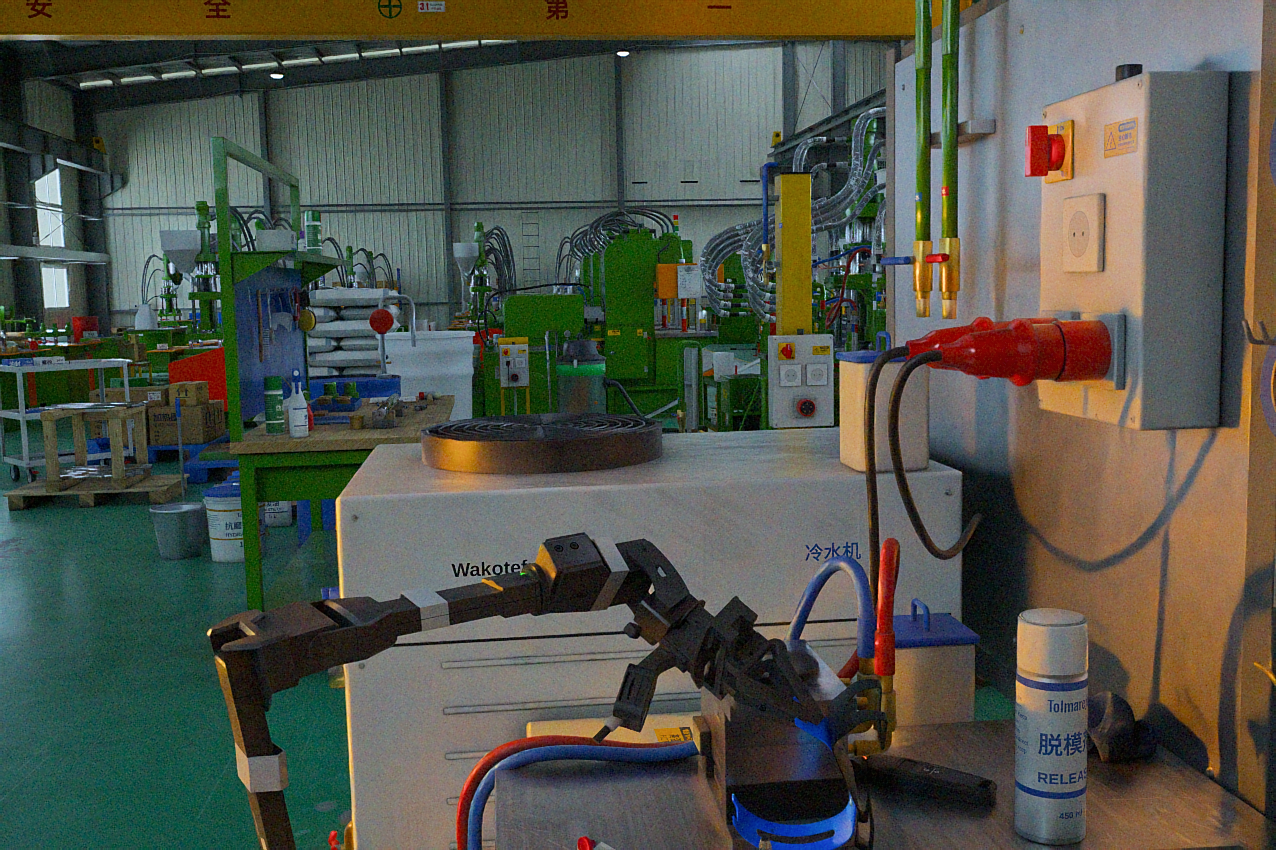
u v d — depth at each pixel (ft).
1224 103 4.130
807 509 5.956
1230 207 4.163
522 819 4.151
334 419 16.342
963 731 4.862
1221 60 4.183
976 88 6.282
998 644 6.263
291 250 14.177
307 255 15.025
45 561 21.063
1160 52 4.559
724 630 3.423
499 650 5.851
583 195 110.672
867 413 4.707
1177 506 4.557
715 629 3.428
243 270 14.194
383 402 16.768
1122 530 4.968
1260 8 3.963
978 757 4.596
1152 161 4.122
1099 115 4.411
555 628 5.871
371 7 61.271
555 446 6.243
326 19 61.080
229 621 3.280
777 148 110.188
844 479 5.964
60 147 94.395
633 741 5.566
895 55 7.513
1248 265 4.075
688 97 110.835
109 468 27.678
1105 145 4.374
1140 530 4.827
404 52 107.485
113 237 106.293
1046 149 4.685
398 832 5.889
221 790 11.167
